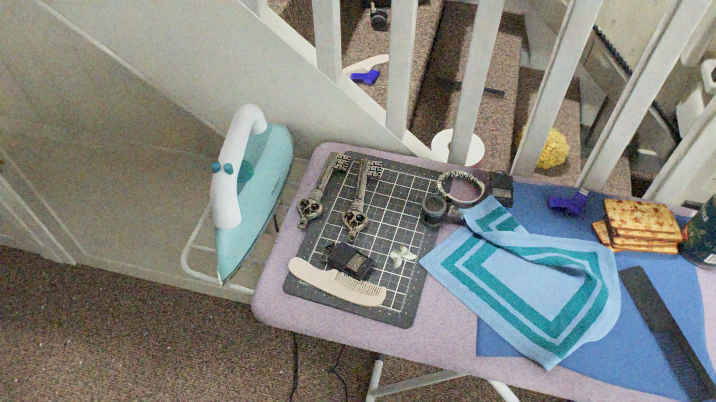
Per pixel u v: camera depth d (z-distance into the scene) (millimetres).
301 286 684
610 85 1499
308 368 1485
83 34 856
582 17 631
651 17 1502
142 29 825
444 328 649
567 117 1546
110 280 1663
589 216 755
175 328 1561
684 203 1637
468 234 735
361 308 664
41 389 1451
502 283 686
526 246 715
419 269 699
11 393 1444
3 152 1251
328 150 839
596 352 629
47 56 929
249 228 722
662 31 625
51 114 1068
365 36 1130
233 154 676
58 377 1471
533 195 779
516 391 1443
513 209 763
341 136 903
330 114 867
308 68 801
